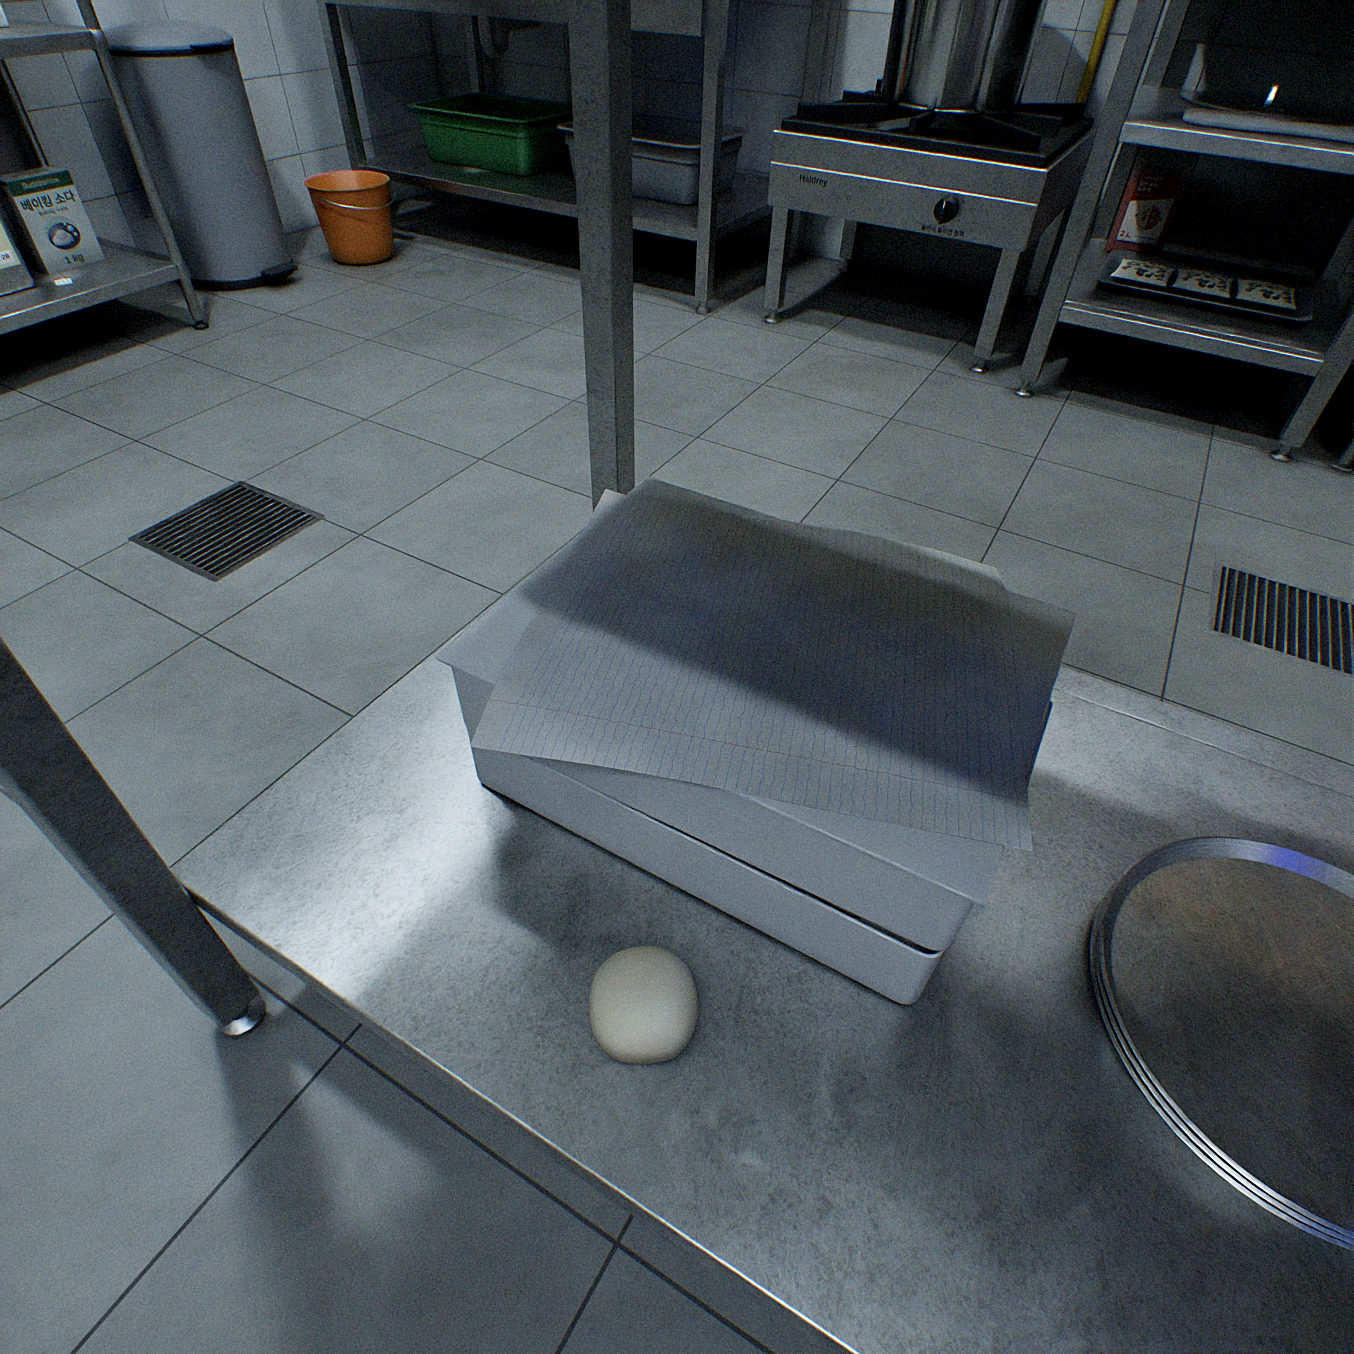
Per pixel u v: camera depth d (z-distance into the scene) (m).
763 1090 0.525
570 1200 0.647
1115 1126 0.514
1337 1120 0.503
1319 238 1.868
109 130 1.996
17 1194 0.636
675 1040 0.522
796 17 2.137
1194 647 1.173
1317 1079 0.521
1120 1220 0.476
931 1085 0.530
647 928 0.606
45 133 1.887
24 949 0.786
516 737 0.544
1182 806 0.705
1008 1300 0.446
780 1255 0.459
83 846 0.519
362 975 0.573
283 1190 0.645
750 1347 0.582
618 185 0.746
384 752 0.724
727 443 1.582
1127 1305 0.446
